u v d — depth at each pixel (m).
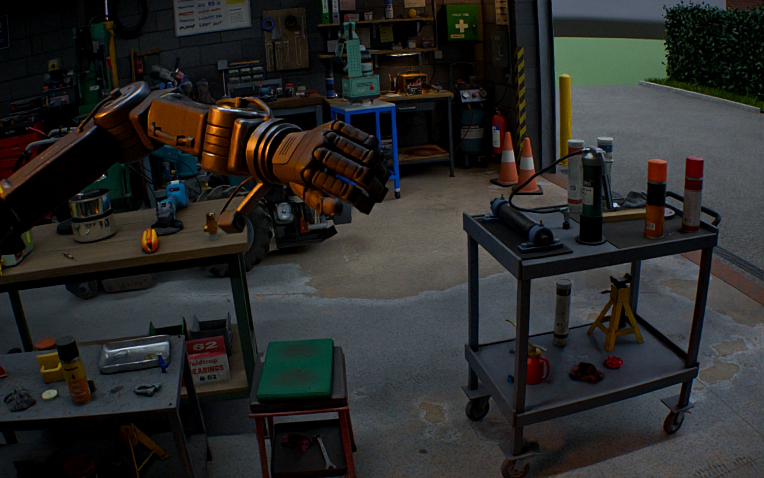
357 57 5.058
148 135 0.791
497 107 6.262
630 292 2.461
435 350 3.010
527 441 2.081
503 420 2.435
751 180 5.509
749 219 4.442
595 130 8.056
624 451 2.152
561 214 2.203
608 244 1.900
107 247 2.185
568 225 2.048
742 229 4.243
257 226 3.934
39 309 3.683
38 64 5.461
